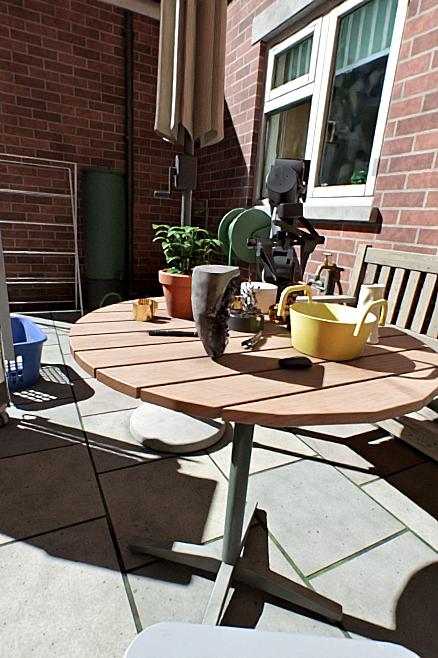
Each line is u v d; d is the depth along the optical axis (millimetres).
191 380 500
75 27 2965
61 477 1336
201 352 605
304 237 789
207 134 1322
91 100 3171
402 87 1573
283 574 1024
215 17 1179
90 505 1217
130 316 790
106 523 1151
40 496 1238
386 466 1542
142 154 3496
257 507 1265
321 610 904
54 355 2467
